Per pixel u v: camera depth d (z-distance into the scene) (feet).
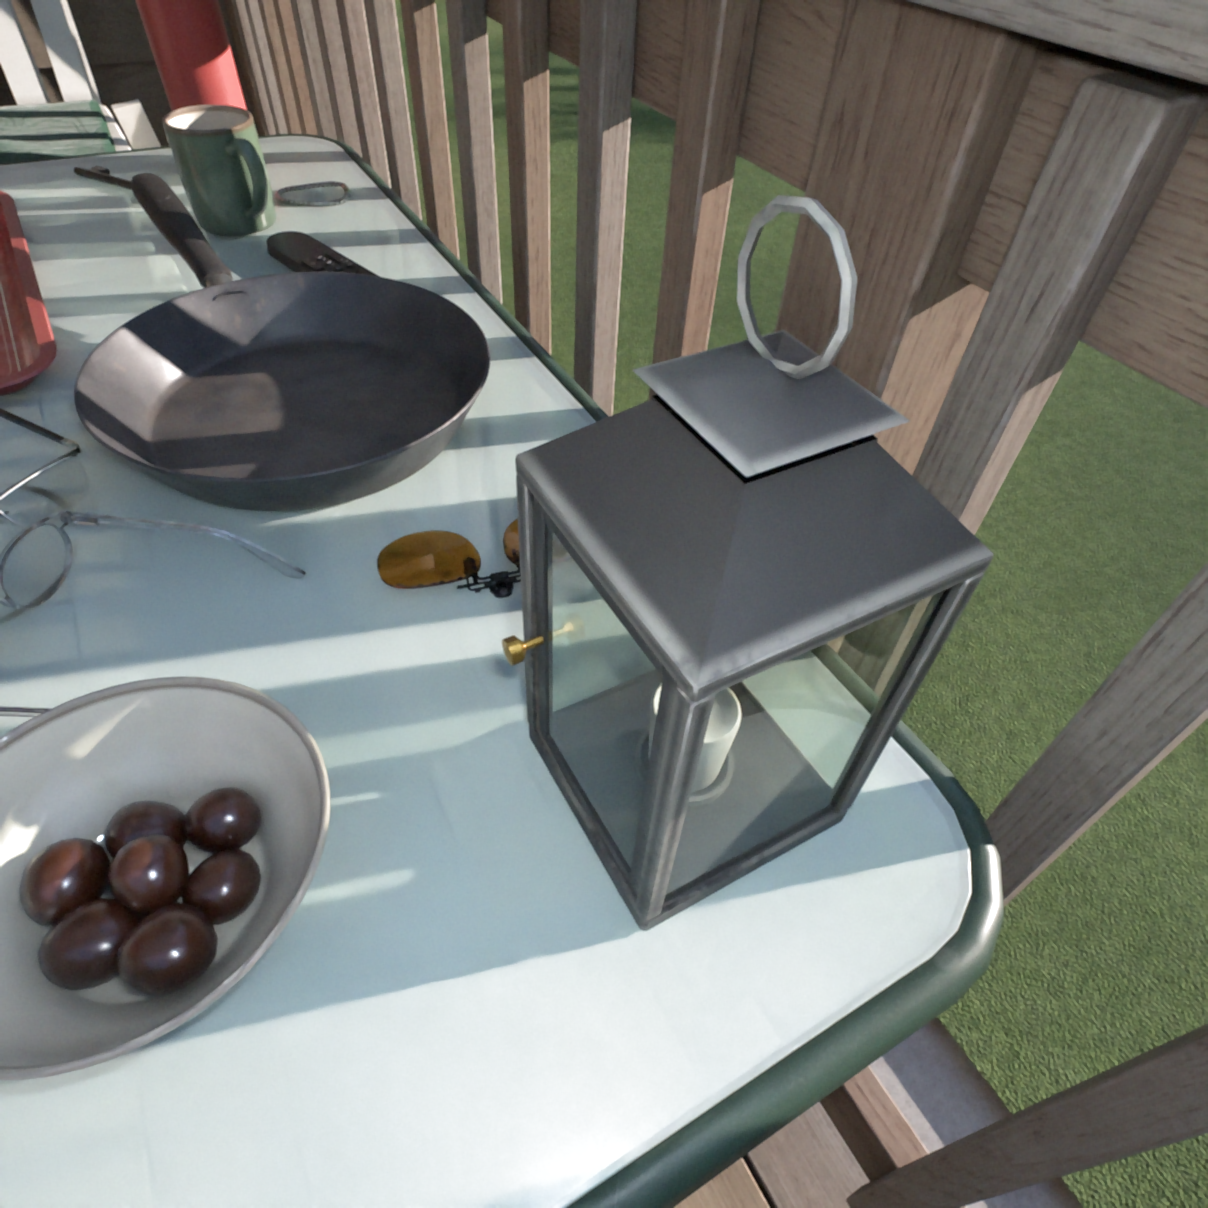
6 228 2.431
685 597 0.710
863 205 1.225
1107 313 1.042
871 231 1.228
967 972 1.103
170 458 1.774
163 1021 0.900
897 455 1.488
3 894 1.025
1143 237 0.976
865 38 1.128
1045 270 1.008
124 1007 0.970
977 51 0.997
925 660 0.923
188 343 2.002
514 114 2.130
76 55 4.543
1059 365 1.097
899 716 1.019
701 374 0.742
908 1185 2.213
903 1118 2.526
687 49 1.452
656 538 0.746
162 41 2.596
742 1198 2.815
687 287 1.702
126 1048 0.810
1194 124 0.887
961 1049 3.263
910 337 1.266
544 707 1.191
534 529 0.946
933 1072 3.200
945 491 1.266
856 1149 2.648
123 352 1.863
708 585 0.699
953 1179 1.984
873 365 1.315
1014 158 1.081
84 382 1.724
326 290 2.123
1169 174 0.931
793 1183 2.852
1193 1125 1.267
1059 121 1.016
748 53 1.418
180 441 1.818
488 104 2.410
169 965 0.928
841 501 0.742
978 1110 3.118
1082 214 0.948
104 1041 0.886
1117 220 0.936
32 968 0.992
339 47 3.495
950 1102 3.132
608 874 1.159
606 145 1.824
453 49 2.330
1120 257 0.992
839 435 0.707
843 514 0.743
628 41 1.697
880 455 0.760
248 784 1.155
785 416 0.699
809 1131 2.961
